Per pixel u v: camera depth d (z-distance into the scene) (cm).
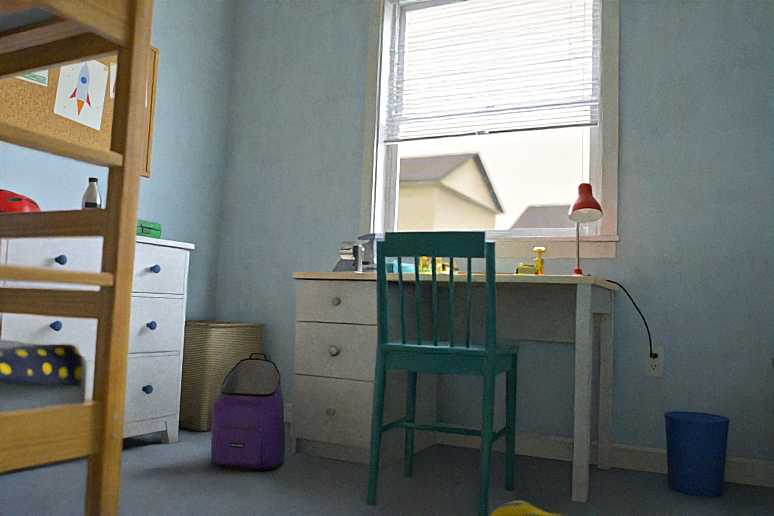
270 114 328.3
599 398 239.0
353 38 309.7
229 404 214.6
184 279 255.6
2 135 125.0
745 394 224.0
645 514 182.7
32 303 163.9
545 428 253.9
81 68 259.6
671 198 240.3
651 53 247.8
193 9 317.7
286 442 260.9
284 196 319.9
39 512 162.5
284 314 313.9
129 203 152.5
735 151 231.9
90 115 263.7
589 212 233.3
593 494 201.9
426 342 203.7
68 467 206.9
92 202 229.4
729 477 222.9
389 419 231.8
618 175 249.6
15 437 128.3
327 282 239.3
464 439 267.0
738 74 233.5
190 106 316.6
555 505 188.8
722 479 205.1
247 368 227.6
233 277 330.0
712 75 237.4
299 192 316.1
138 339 234.8
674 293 237.1
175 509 170.8
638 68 249.6
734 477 222.2
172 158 306.2
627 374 242.0
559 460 247.9
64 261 203.9
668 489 210.6
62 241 206.8
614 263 247.6
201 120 323.5
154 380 241.5
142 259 236.4
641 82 248.6
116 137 152.8
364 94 304.3
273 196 323.0
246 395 214.0
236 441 209.9
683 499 199.2
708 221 234.0
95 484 146.3
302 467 221.8
